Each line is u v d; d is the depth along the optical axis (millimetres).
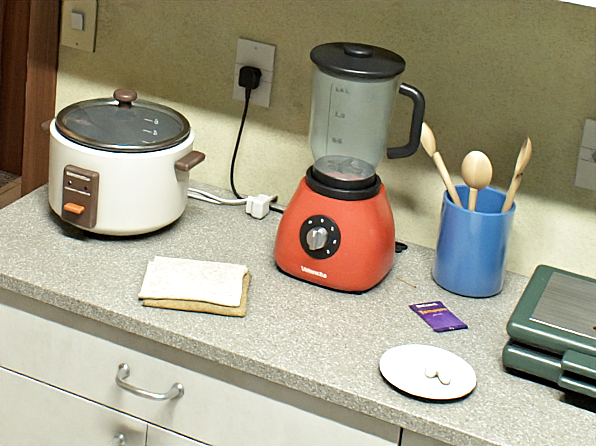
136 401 2007
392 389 1834
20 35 4379
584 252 2181
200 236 2244
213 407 1946
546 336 1857
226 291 2026
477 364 1922
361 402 1814
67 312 2032
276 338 1938
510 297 2137
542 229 2205
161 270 2087
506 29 2161
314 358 1894
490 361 1934
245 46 2373
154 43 2469
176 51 2451
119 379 1969
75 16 2518
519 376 1902
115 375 2015
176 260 2115
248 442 1930
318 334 1961
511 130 2193
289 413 1888
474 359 1935
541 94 2157
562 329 1867
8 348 2101
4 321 2093
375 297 2091
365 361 1900
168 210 2200
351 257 2071
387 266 2137
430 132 2155
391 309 2058
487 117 2207
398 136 2286
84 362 2037
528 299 1934
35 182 2649
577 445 1748
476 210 2199
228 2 2381
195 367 1945
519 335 1873
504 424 1778
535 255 2220
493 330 2025
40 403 2094
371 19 2263
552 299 1936
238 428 1933
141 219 2169
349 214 2075
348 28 2286
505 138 2200
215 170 2467
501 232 2096
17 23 4374
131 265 2118
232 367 1898
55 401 2080
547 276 1996
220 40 2405
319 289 2099
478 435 1747
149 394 1940
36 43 2576
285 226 2122
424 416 1777
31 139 2631
